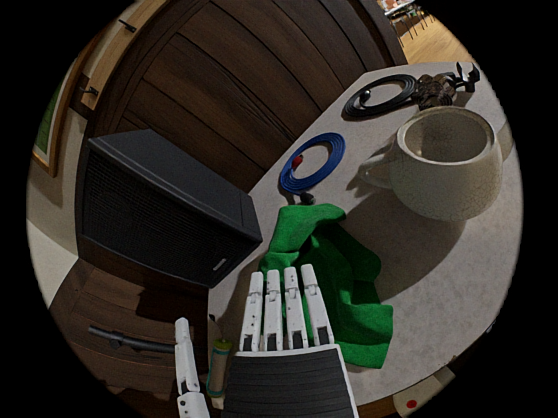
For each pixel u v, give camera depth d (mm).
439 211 86
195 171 333
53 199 285
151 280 731
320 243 176
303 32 309
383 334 88
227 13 231
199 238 278
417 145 141
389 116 225
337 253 161
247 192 595
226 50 303
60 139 212
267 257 191
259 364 65
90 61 145
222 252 318
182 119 383
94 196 177
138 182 199
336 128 345
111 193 177
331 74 408
